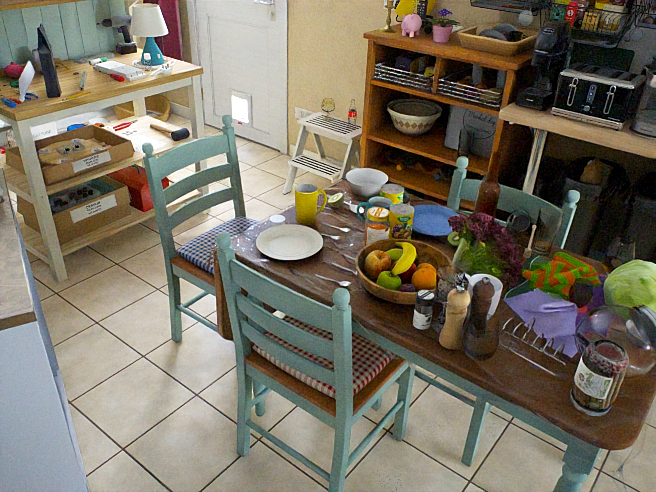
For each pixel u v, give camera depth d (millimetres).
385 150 3338
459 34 2629
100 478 1932
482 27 2650
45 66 2472
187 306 2464
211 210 3510
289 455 2036
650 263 1507
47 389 1345
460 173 2053
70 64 2992
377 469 2000
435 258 1669
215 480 1941
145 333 2549
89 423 2123
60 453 1454
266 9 3849
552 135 2996
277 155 4245
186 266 2205
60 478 1493
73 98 2547
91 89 2661
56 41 2982
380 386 1726
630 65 2623
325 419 1674
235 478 1950
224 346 2497
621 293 1474
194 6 4254
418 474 1989
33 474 1444
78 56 3102
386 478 1971
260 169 4034
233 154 2383
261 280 1492
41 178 2574
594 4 2539
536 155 2509
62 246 2859
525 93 2467
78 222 2885
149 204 3183
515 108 2490
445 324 1404
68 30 3010
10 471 1405
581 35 2623
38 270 2921
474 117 2855
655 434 2173
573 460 1318
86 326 2575
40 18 2880
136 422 2134
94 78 2804
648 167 2772
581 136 2300
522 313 1543
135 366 2376
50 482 1483
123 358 2413
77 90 2642
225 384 2310
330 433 2123
